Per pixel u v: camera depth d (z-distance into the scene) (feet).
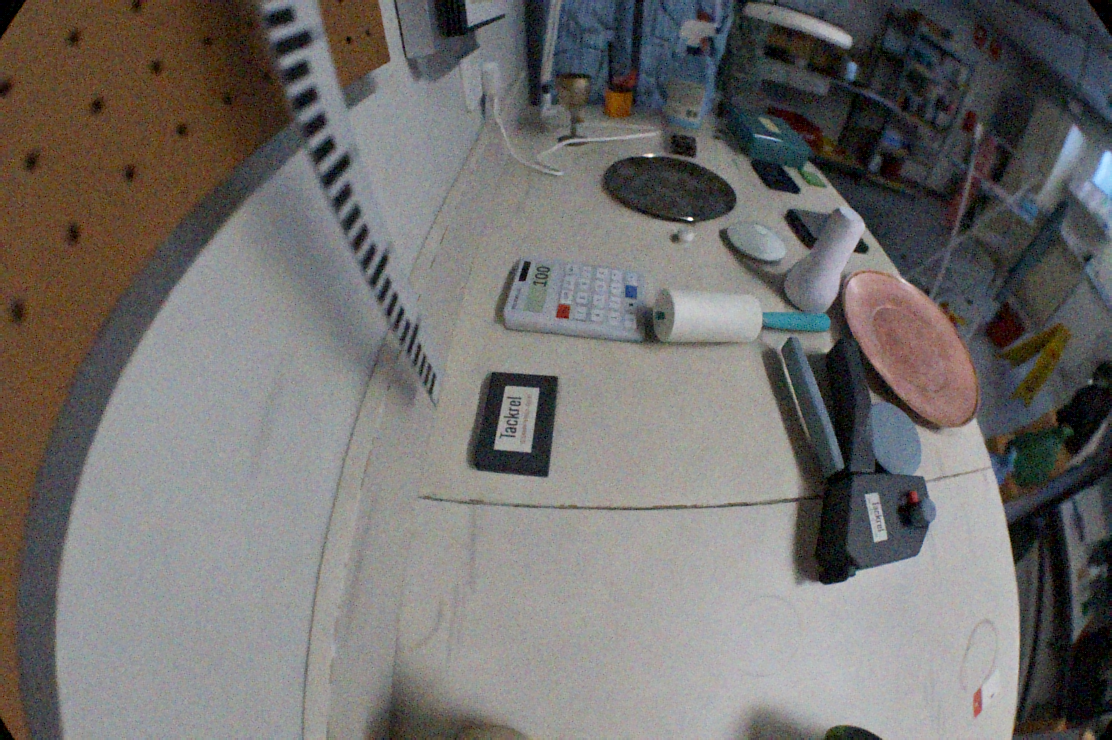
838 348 1.066
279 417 0.510
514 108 2.114
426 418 1.023
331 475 0.655
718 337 1.108
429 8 0.643
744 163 2.041
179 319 0.307
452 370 1.171
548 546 0.877
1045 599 1.915
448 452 1.018
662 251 1.484
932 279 6.034
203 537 0.327
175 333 0.302
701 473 0.969
